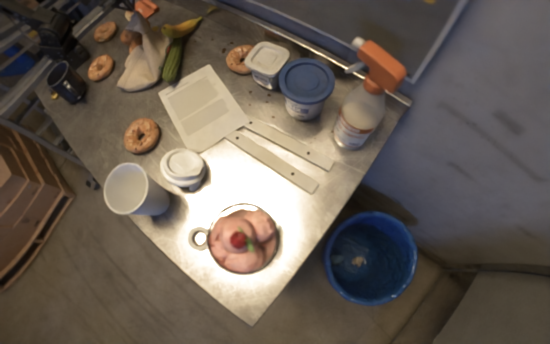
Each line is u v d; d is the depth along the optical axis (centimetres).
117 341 111.4
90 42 69.5
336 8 41.2
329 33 47.4
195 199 50.7
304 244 47.0
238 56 60.1
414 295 117.4
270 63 52.9
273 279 45.0
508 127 36.4
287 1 46.7
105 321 115.4
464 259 93.5
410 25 34.6
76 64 64.5
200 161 50.5
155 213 46.7
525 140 35.1
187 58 63.4
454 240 86.6
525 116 32.1
